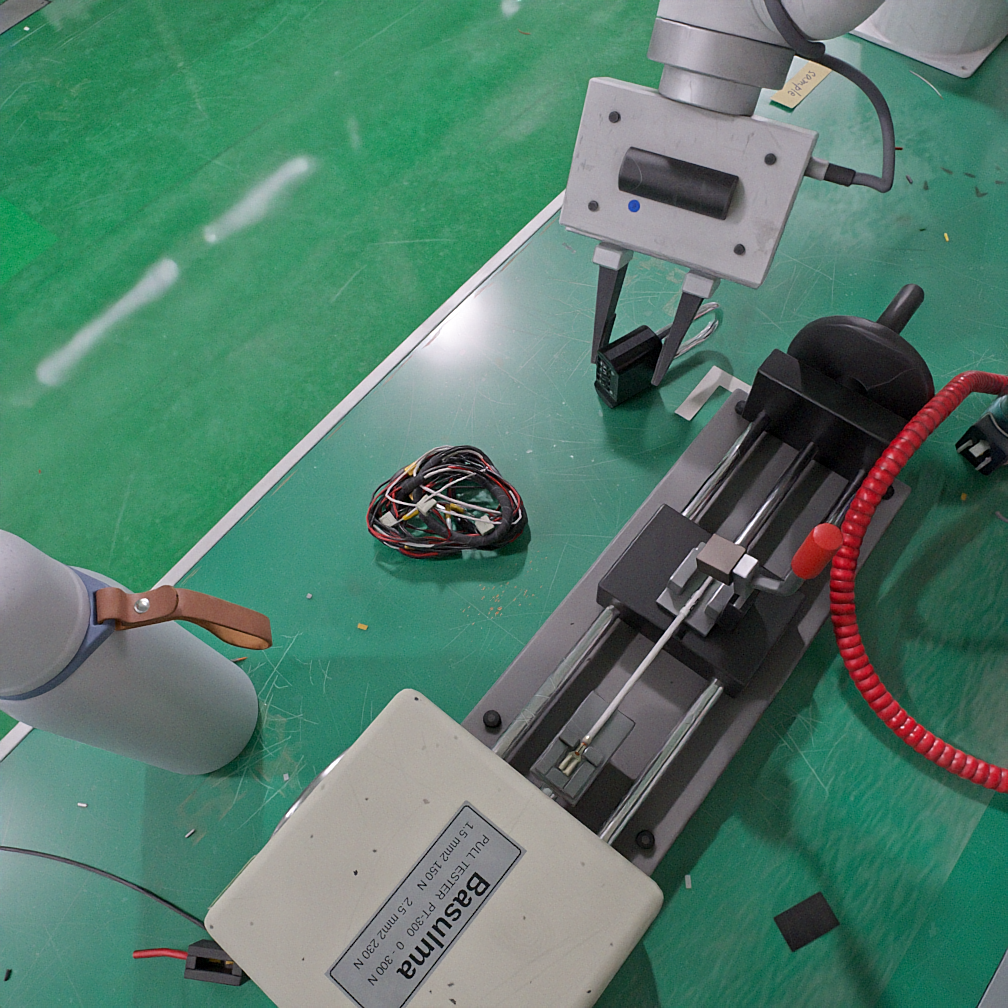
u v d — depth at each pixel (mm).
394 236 1726
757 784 431
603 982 267
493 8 2079
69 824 447
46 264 1778
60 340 1671
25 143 1984
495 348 573
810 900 403
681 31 384
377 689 470
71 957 416
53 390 1612
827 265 586
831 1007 381
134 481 1498
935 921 394
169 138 1941
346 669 477
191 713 383
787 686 453
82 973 412
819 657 459
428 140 1858
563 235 617
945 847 409
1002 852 405
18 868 438
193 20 2167
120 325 1676
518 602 487
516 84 1928
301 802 314
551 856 285
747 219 434
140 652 332
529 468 528
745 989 388
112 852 439
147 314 1683
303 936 278
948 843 409
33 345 1672
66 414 1582
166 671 354
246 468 1491
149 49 2122
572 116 1860
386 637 484
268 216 1786
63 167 1927
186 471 1499
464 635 481
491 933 275
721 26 374
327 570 506
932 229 595
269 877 288
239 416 1545
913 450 418
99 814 448
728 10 369
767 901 405
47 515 1480
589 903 277
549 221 625
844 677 452
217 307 1675
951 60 672
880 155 633
